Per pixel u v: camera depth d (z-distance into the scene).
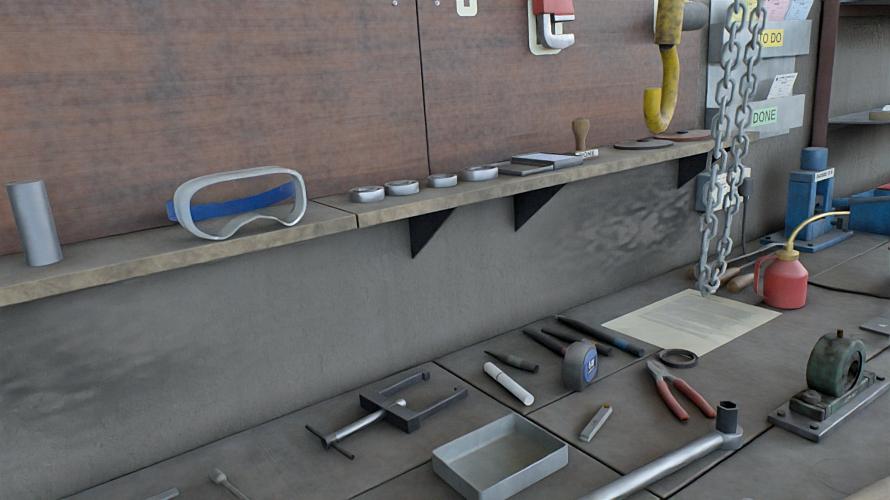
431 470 0.825
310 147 0.920
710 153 0.620
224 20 0.818
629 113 1.310
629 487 0.735
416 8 0.980
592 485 0.772
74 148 0.749
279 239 0.758
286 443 0.913
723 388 0.972
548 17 1.095
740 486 0.751
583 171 1.041
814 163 1.602
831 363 0.858
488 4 1.053
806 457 0.795
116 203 0.786
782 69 1.644
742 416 0.894
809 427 0.836
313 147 0.923
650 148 1.185
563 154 1.105
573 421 0.914
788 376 0.993
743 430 0.861
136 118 0.781
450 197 0.894
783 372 1.007
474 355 1.150
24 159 0.723
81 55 0.735
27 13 0.699
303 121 0.906
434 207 0.881
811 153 1.599
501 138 1.125
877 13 1.860
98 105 0.755
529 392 1.004
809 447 0.814
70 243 0.766
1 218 0.721
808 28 1.615
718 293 1.357
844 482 0.744
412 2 0.971
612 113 1.280
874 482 0.711
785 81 1.581
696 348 1.111
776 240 1.654
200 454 0.901
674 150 1.172
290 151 0.904
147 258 0.676
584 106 1.230
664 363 1.062
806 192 1.599
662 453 0.824
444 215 0.966
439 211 0.975
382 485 0.802
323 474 0.834
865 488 0.700
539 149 1.183
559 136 1.206
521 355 1.135
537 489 0.773
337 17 0.906
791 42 1.581
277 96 0.878
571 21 1.168
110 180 0.778
